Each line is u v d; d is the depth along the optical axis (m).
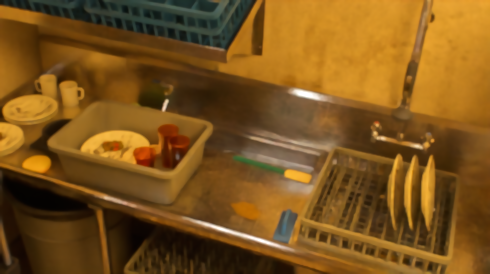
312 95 2.380
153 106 2.698
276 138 2.540
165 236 2.588
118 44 2.656
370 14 2.171
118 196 2.030
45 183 2.110
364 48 2.245
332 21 2.237
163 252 2.467
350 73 2.318
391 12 2.139
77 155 2.067
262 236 1.893
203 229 1.935
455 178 2.192
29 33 2.727
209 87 2.533
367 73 2.292
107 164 2.041
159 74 2.595
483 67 2.119
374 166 2.397
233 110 2.548
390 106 2.327
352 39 2.244
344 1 2.182
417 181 2.113
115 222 2.516
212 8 1.879
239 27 1.984
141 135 2.400
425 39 2.144
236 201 2.158
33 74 2.821
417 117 2.264
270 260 2.480
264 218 2.082
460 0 2.033
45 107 2.611
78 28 2.019
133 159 2.219
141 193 2.111
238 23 1.968
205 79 2.520
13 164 2.289
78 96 2.783
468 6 2.033
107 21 2.054
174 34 1.982
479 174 2.280
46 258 2.499
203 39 1.954
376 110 2.307
